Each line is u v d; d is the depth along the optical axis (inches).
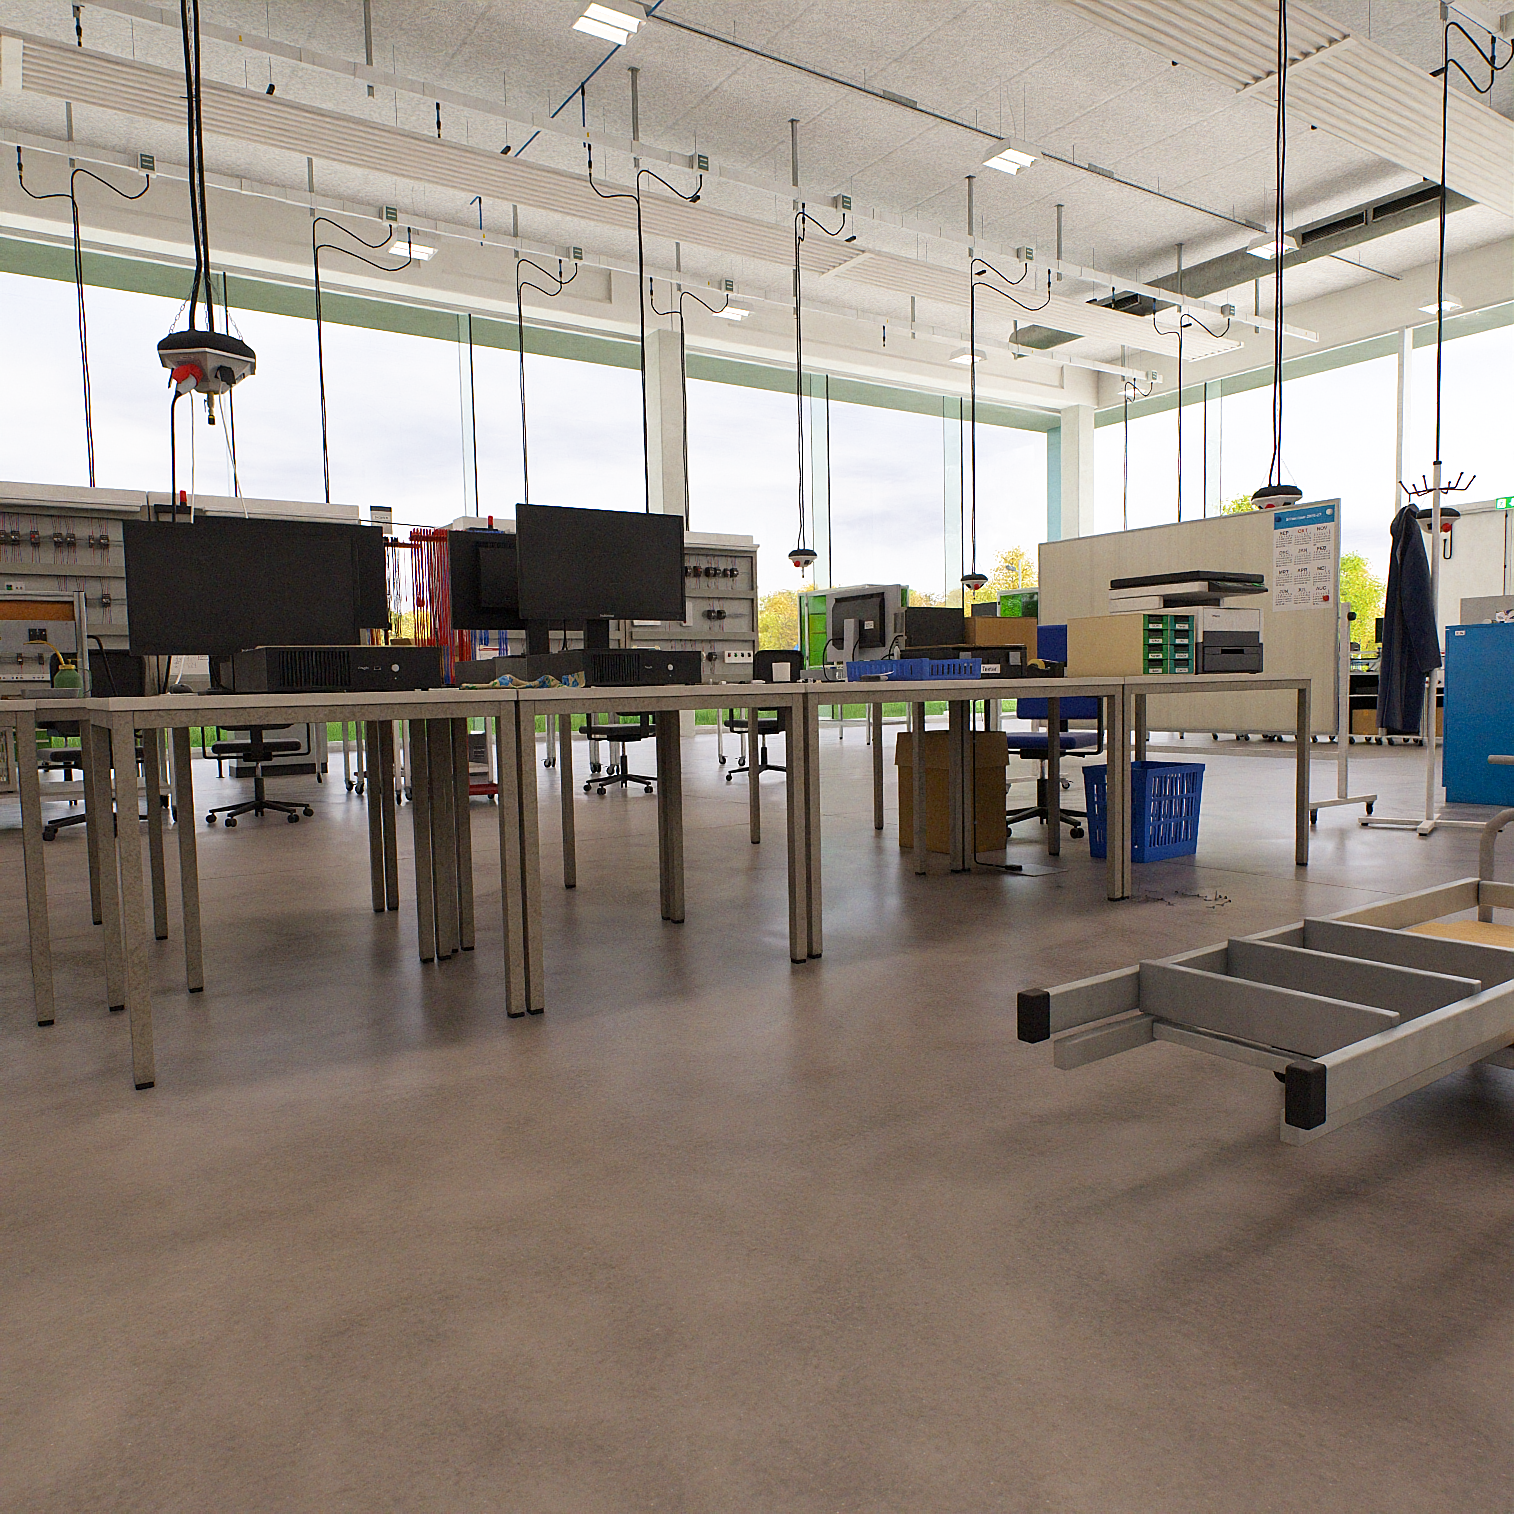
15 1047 95.74
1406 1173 66.12
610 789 327.34
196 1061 91.06
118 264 543.47
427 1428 45.09
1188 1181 65.68
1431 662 205.78
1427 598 205.09
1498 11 401.71
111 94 380.08
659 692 107.47
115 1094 83.87
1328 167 522.86
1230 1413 44.97
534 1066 88.13
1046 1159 69.10
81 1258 59.38
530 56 417.29
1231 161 514.66
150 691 286.67
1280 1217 61.10
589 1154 71.27
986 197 547.53
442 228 494.90
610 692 104.59
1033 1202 63.46
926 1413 45.36
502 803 99.69
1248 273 595.71
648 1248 59.17
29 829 100.50
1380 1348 49.08
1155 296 598.82
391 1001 107.54
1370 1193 63.69
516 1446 43.90
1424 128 423.54
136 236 495.56
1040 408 843.77
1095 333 664.64
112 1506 41.11
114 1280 57.07
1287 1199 63.17
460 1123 76.83
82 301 422.23
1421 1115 74.70
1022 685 136.04
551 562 120.51
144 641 101.27
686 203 476.80
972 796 191.09
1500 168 457.97
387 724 150.74
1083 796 280.40
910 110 462.60
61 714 121.59
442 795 122.62
